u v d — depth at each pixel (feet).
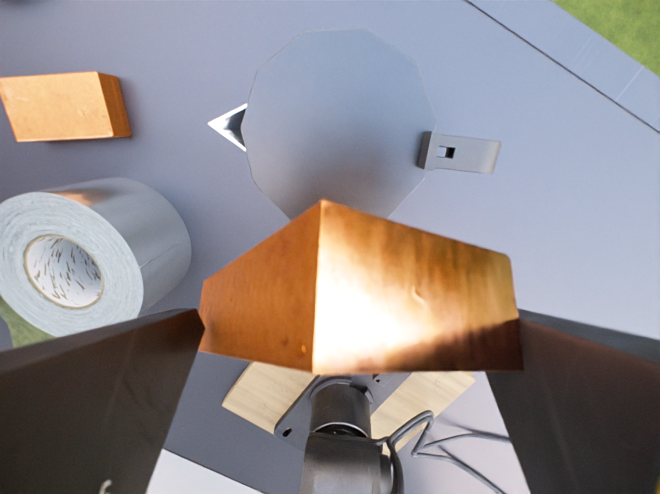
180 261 1.039
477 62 0.858
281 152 0.554
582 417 0.170
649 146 0.897
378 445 0.906
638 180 0.928
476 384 1.211
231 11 0.858
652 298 1.047
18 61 0.938
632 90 0.863
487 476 1.368
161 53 0.904
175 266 1.011
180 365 0.280
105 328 0.224
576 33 0.829
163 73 0.922
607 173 0.928
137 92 0.944
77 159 1.025
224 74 0.911
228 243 1.087
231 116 0.554
